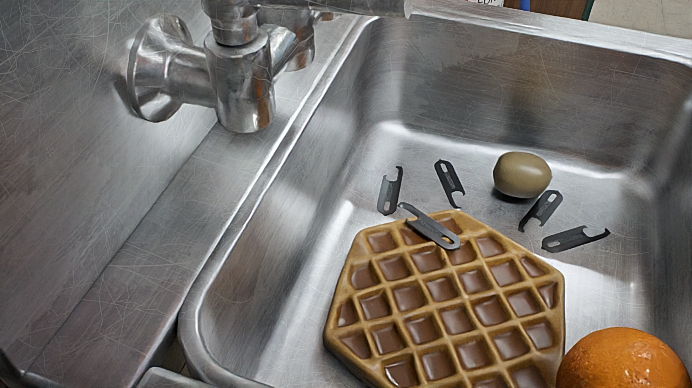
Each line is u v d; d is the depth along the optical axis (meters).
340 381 0.428
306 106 0.434
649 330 0.451
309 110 0.431
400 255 0.486
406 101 0.593
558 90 0.531
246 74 0.299
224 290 0.347
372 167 0.577
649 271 0.488
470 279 0.474
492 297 0.458
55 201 0.279
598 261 0.503
